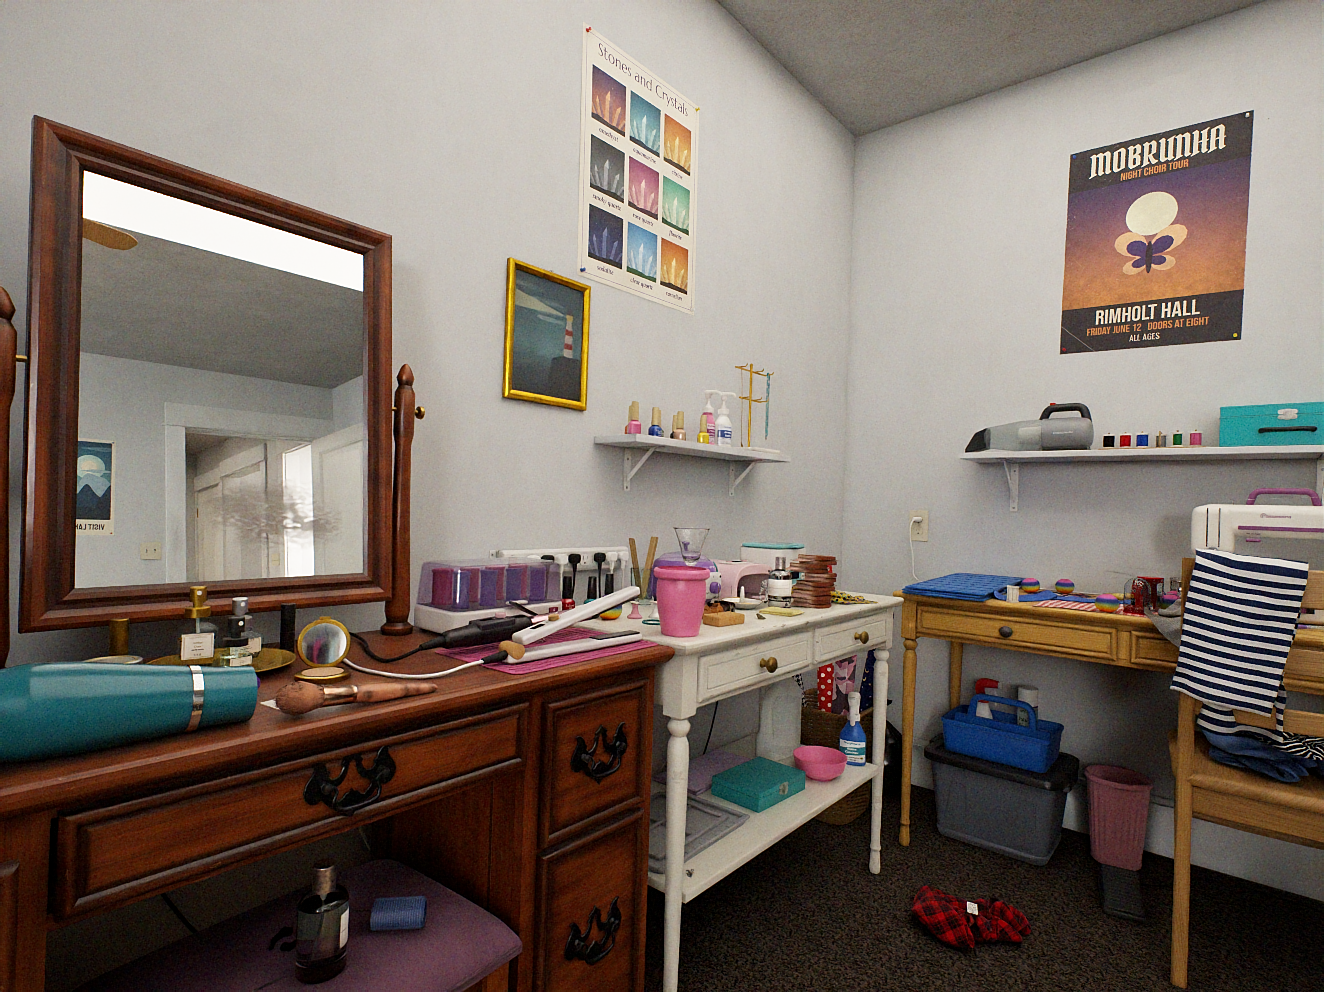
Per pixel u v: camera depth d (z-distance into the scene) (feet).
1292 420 5.839
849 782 5.852
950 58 7.483
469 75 4.654
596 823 3.433
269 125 3.719
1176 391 6.869
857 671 8.928
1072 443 6.894
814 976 4.872
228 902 3.650
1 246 2.934
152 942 3.397
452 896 3.155
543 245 5.169
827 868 6.348
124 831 1.985
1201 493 6.723
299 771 2.356
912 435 8.549
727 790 5.403
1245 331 6.543
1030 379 7.716
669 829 4.031
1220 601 4.643
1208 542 5.844
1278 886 6.251
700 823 4.975
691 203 6.507
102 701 1.969
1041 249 7.678
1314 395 6.225
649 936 5.261
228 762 2.152
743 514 7.301
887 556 8.712
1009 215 7.899
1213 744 5.233
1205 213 6.754
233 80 3.584
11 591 2.981
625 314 5.861
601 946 3.479
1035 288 7.707
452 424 4.613
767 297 7.568
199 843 2.129
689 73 6.448
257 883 3.756
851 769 6.148
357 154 4.086
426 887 3.207
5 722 1.821
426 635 3.879
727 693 4.356
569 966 3.325
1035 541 7.642
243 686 2.264
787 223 7.858
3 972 1.666
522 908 3.142
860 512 8.957
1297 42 6.359
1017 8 6.715
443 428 4.562
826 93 8.186
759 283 7.440
